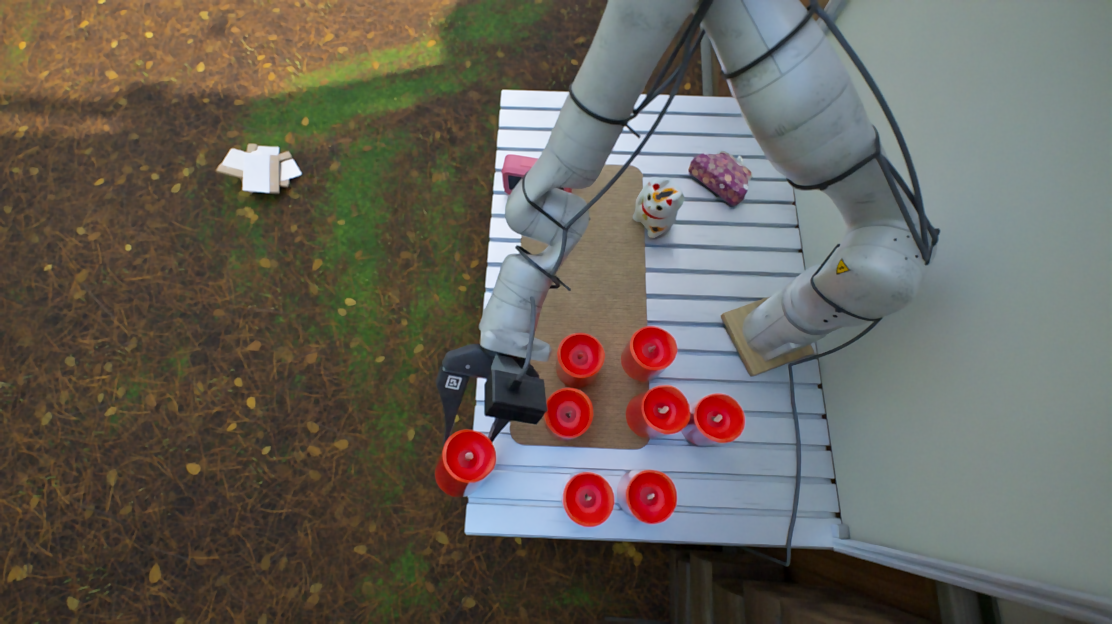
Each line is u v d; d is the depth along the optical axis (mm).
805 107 420
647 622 1299
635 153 503
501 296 595
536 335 830
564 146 493
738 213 912
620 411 789
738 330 822
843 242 560
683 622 1192
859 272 518
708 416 721
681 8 380
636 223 900
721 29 438
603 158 505
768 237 896
